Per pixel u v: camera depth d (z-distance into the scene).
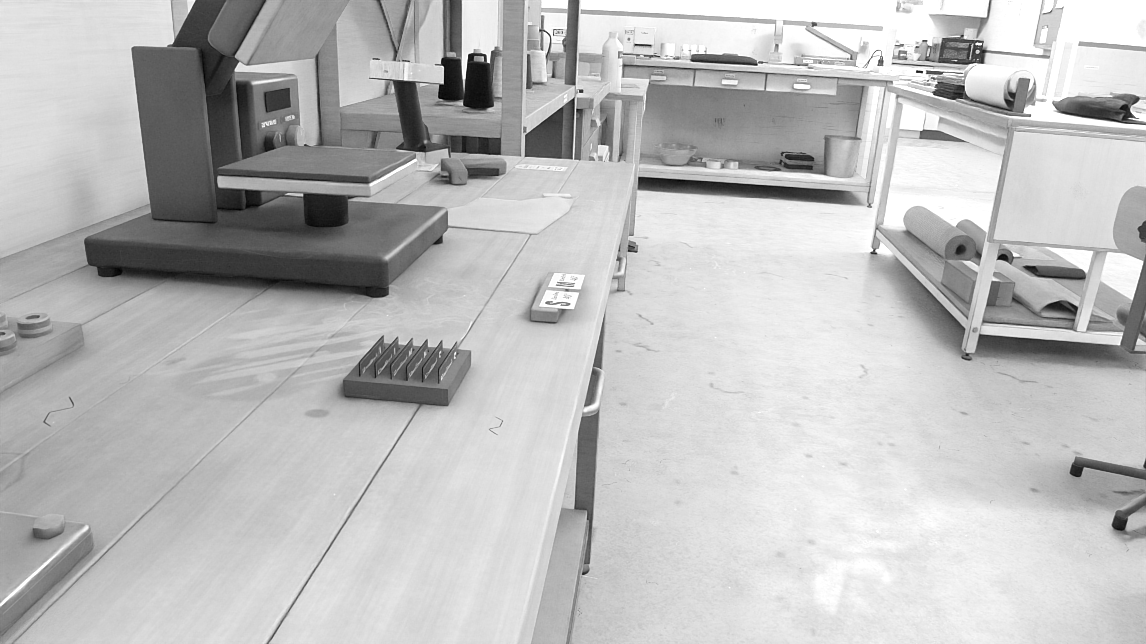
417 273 0.807
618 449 2.266
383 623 0.342
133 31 0.991
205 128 0.768
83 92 0.912
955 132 3.428
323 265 0.721
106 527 0.393
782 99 6.088
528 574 0.378
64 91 0.880
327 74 1.536
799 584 1.740
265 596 0.354
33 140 0.841
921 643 1.577
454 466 0.466
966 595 1.720
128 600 0.345
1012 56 8.616
